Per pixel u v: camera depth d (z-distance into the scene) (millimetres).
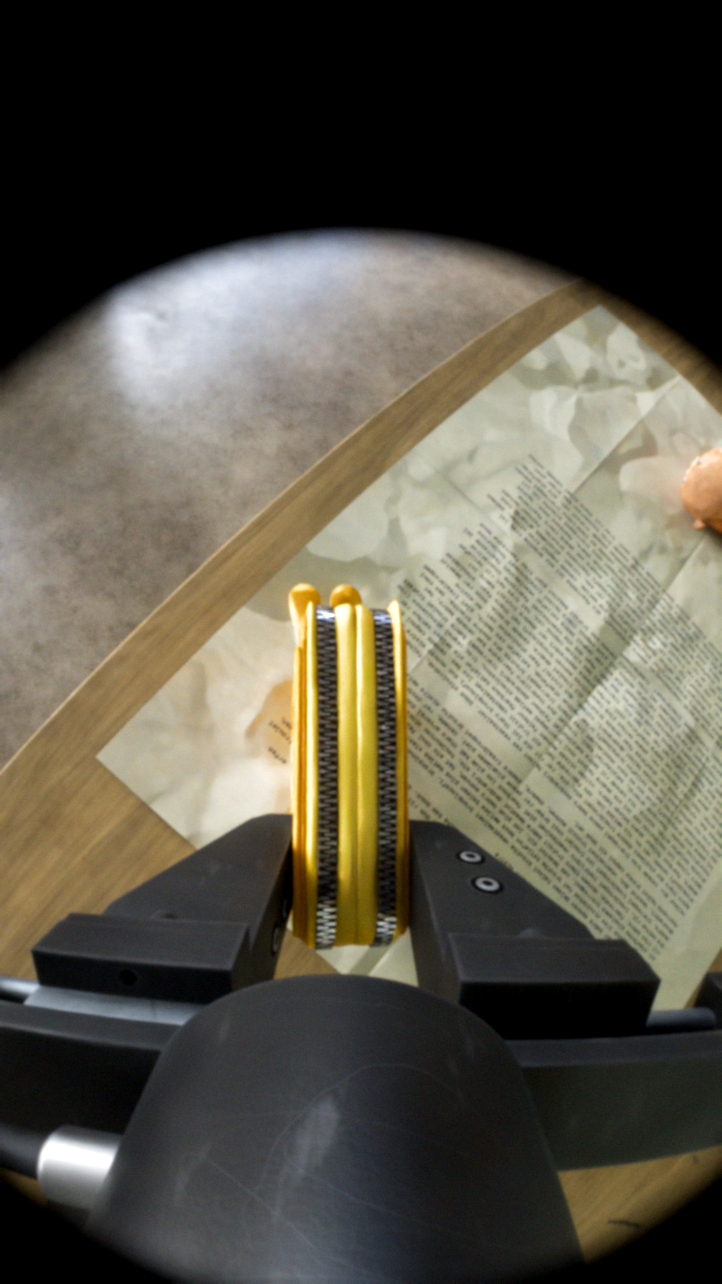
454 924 98
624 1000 73
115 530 1070
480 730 218
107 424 1083
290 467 1150
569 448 239
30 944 182
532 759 221
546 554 231
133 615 1064
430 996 58
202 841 195
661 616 240
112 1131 68
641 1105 66
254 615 205
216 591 205
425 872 120
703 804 236
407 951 206
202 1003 74
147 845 193
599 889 222
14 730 1004
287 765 203
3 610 1016
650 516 245
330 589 212
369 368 1209
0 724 999
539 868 218
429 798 212
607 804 226
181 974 72
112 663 195
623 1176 216
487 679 221
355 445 220
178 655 200
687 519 249
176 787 195
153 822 194
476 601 223
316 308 1200
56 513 1050
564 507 235
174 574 1086
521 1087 55
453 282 1287
